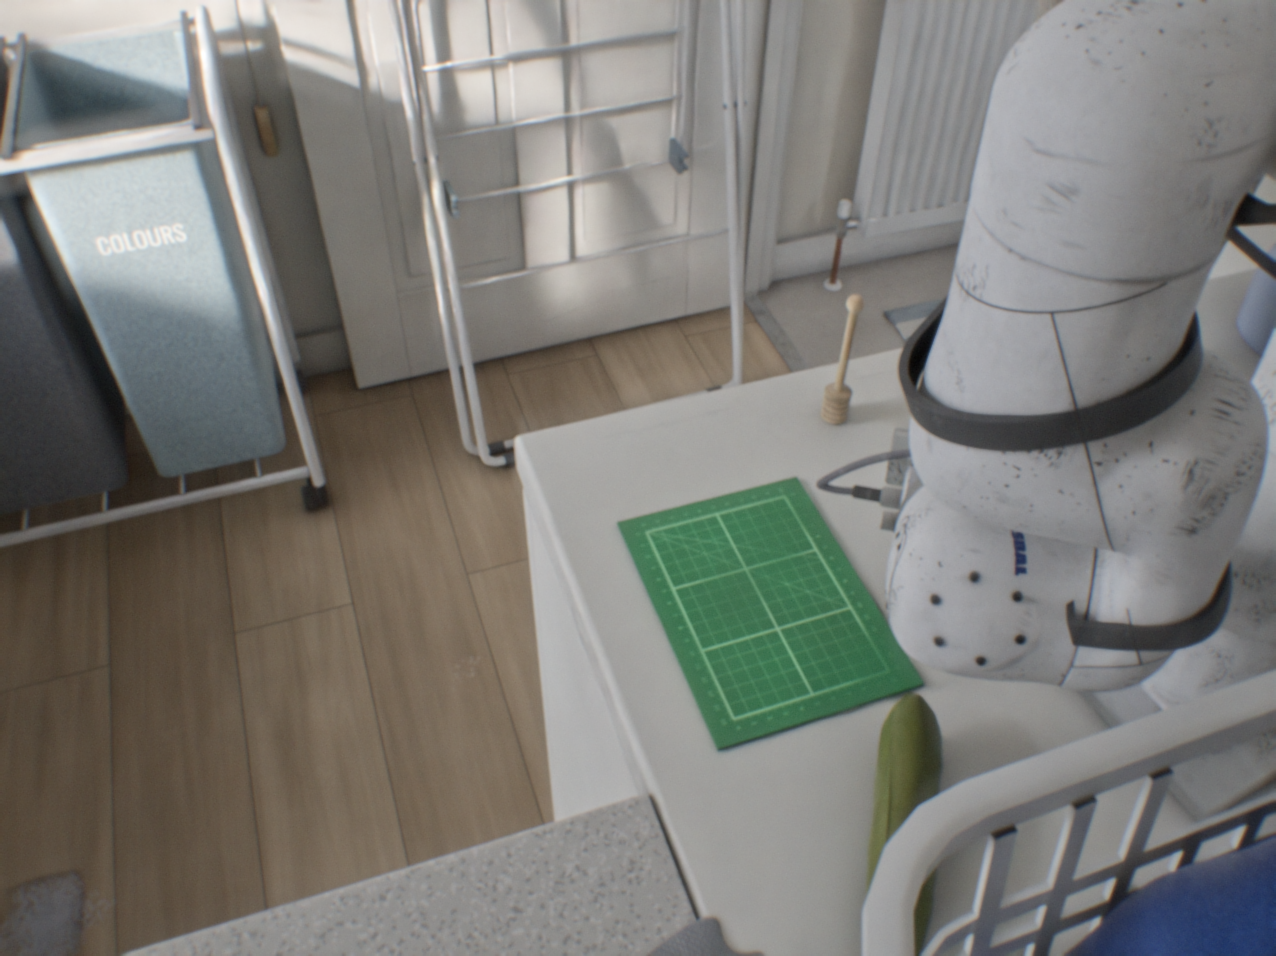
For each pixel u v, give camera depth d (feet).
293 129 6.138
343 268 6.484
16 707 5.441
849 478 2.554
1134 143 0.976
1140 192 0.999
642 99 6.457
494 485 6.573
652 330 7.634
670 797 1.982
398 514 6.398
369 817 5.069
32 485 5.698
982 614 1.470
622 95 6.393
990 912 1.422
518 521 6.374
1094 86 0.980
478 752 5.318
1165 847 1.498
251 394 5.780
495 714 5.469
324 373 7.266
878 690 2.136
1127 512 1.259
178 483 6.544
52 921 4.690
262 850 4.945
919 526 1.544
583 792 2.921
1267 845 1.402
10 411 5.355
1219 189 1.011
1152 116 0.967
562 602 2.489
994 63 7.056
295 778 5.202
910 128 7.186
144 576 6.044
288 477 6.098
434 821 5.062
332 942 1.788
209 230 5.068
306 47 5.548
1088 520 1.284
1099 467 1.239
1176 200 1.003
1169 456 1.223
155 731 5.364
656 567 2.346
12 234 4.773
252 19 5.665
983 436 1.250
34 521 6.313
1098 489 1.254
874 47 7.059
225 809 5.082
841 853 1.911
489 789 5.181
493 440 6.843
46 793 5.117
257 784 5.175
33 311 5.040
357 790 5.164
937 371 1.309
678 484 2.532
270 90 5.947
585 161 6.603
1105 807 1.976
